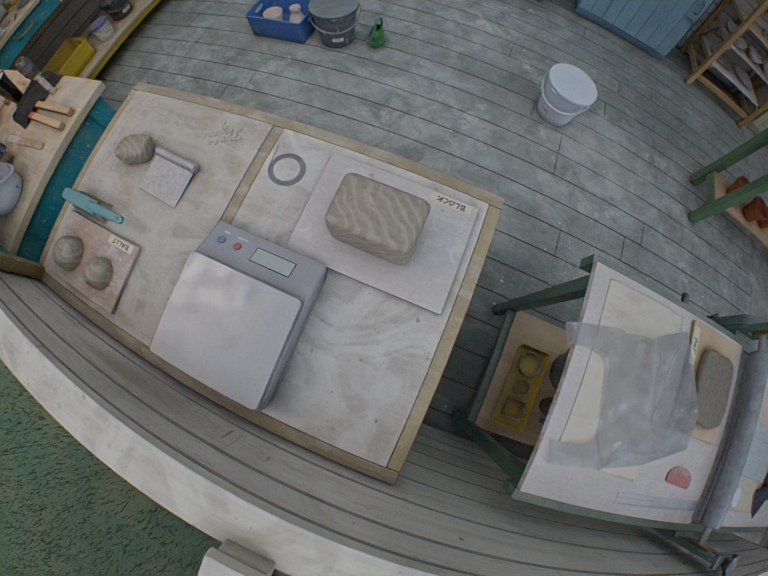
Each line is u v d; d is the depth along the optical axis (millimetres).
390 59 1702
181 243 679
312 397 621
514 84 1673
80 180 719
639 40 1727
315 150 715
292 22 1568
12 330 395
